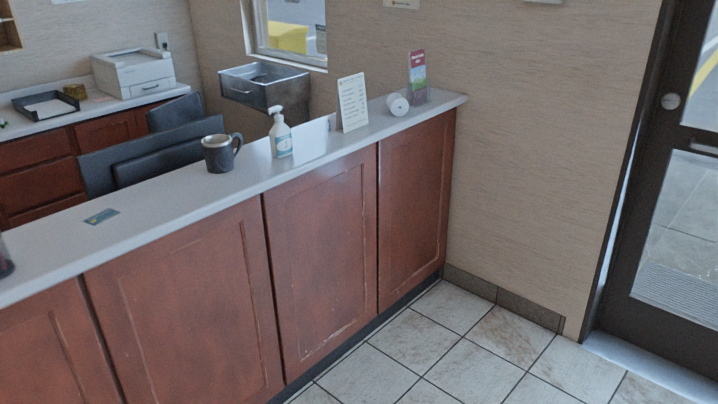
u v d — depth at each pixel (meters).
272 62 3.189
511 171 2.312
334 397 2.160
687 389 2.145
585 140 2.028
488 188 2.432
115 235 1.304
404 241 2.412
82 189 3.031
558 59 1.983
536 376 2.237
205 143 1.574
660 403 2.093
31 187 2.798
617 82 1.867
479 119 2.326
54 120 2.763
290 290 1.894
